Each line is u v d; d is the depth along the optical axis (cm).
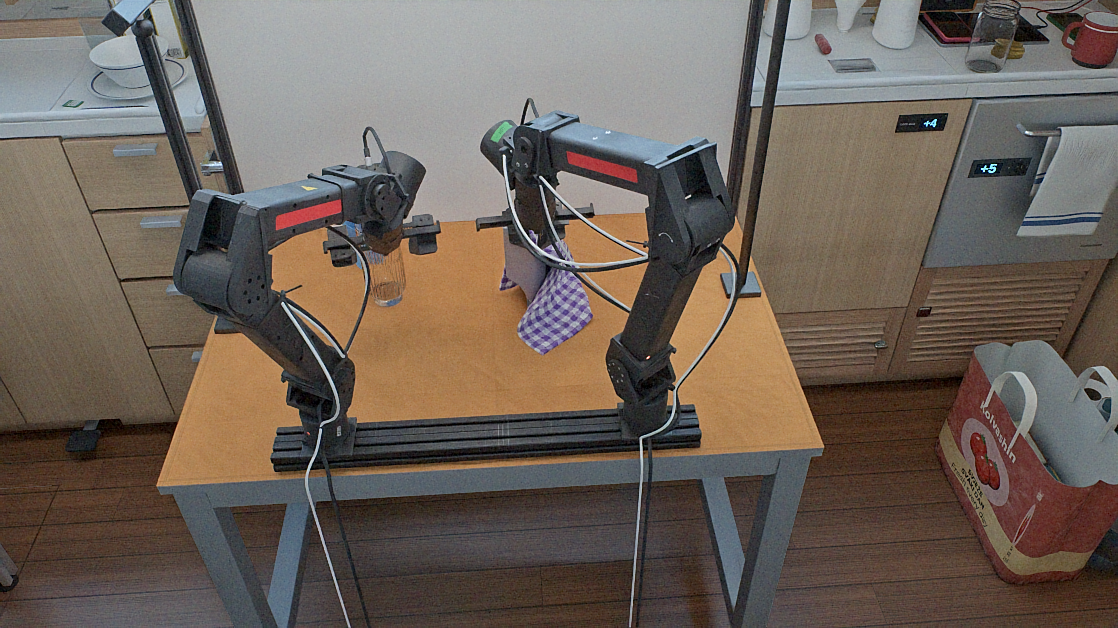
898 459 222.0
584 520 208.8
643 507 211.5
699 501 212.7
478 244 165.7
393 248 129.4
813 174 190.8
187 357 211.5
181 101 176.2
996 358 207.0
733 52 153.0
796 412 132.8
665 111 159.4
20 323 201.3
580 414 128.7
